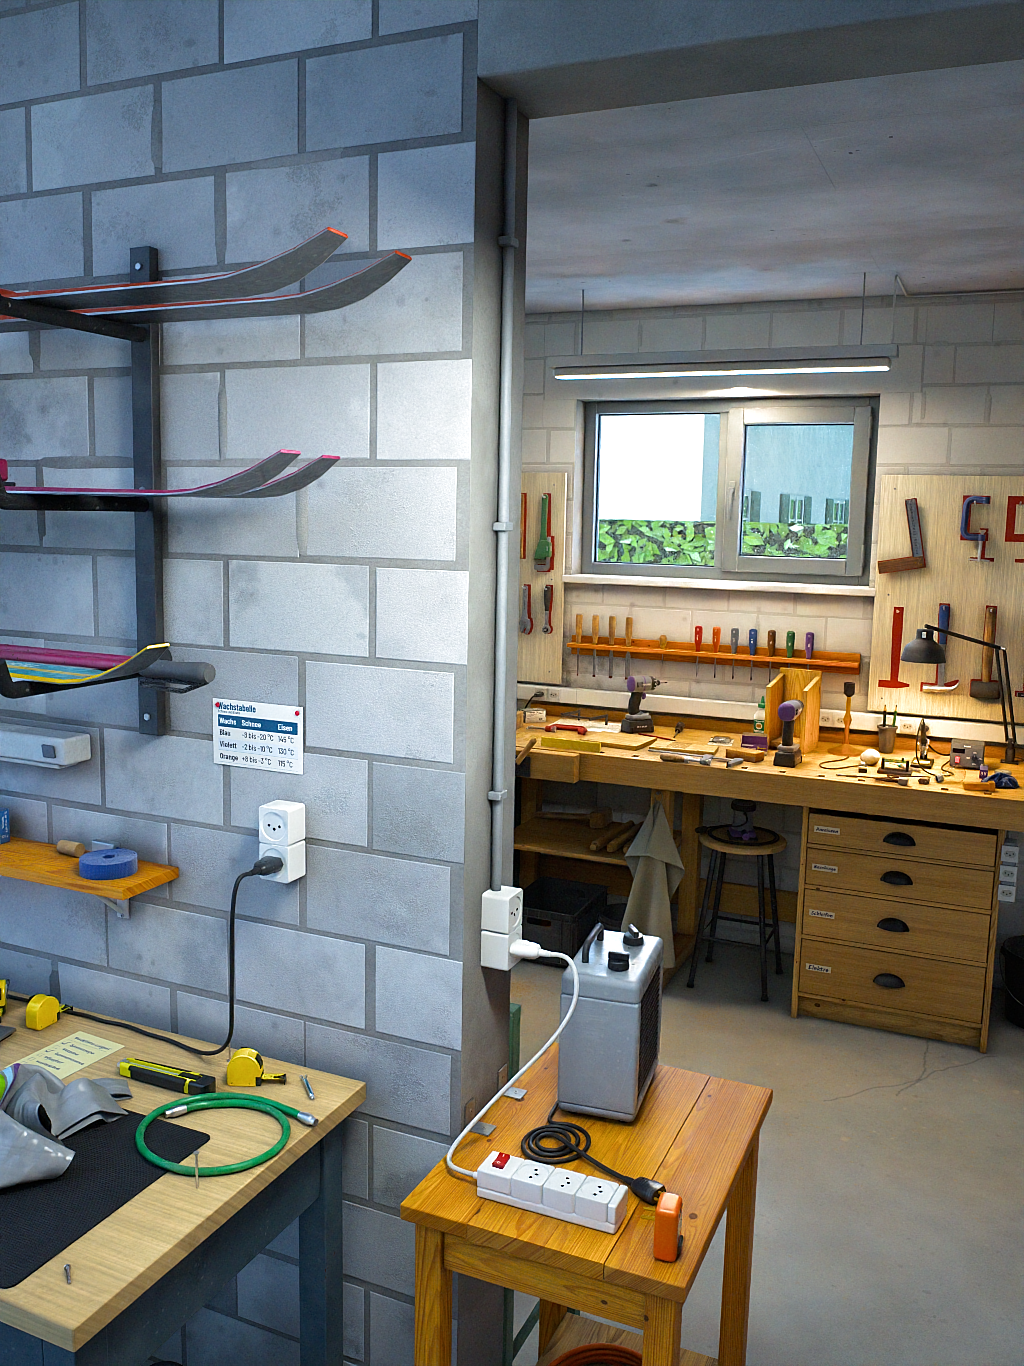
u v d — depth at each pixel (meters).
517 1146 1.672
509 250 1.598
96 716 1.899
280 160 1.636
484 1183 1.537
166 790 1.855
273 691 1.746
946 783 3.726
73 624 1.896
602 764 4.067
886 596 4.225
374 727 1.680
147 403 1.757
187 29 1.676
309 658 1.714
